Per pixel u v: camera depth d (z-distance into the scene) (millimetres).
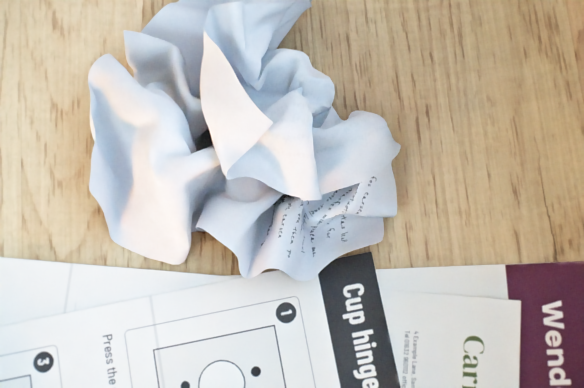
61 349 449
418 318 451
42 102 485
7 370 447
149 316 452
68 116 483
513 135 476
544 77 484
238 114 415
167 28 483
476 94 482
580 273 456
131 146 448
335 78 486
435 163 473
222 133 421
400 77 485
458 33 491
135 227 459
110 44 493
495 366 444
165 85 472
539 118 478
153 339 449
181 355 447
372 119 445
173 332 450
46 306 455
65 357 448
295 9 468
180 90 448
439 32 492
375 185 450
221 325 451
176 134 433
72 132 480
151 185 440
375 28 493
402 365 445
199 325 451
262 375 444
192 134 449
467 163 472
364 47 490
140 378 445
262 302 453
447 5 496
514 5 495
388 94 483
